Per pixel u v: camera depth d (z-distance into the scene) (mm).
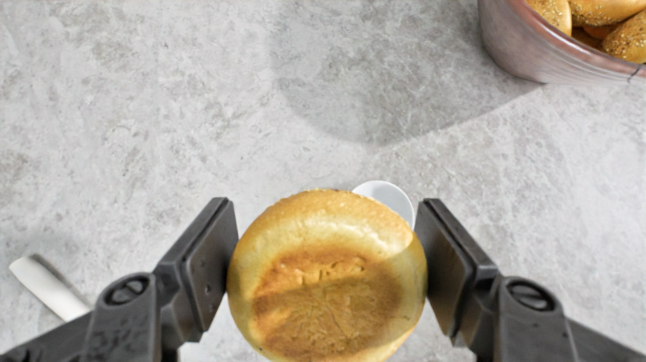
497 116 317
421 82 328
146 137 320
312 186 304
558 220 291
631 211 292
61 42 350
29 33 353
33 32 353
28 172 314
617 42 218
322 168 308
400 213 276
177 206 302
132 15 356
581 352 53
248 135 318
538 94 322
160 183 308
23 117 328
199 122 323
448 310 76
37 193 308
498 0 221
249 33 347
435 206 92
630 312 271
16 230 300
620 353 53
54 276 282
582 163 304
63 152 318
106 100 331
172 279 68
